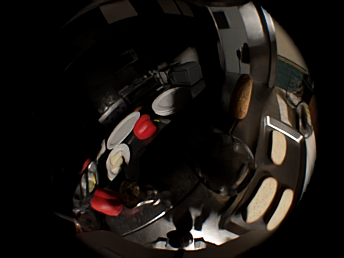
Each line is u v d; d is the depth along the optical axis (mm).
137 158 219
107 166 279
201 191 117
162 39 1694
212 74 1268
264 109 149
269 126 116
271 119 110
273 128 107
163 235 69
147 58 1782
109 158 308
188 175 147
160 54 1934
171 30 1312
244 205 60
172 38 1514
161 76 2228
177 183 143
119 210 102
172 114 357
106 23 329
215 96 265
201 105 261
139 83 1399
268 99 156
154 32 1433
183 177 147
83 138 961
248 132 144
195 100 289
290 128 61
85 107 3983
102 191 110
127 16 59
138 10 543
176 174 156
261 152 101
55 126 802
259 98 178
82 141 954
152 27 1298
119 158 293
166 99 403
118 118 1378
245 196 72
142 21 642
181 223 84
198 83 465
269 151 87
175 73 470
